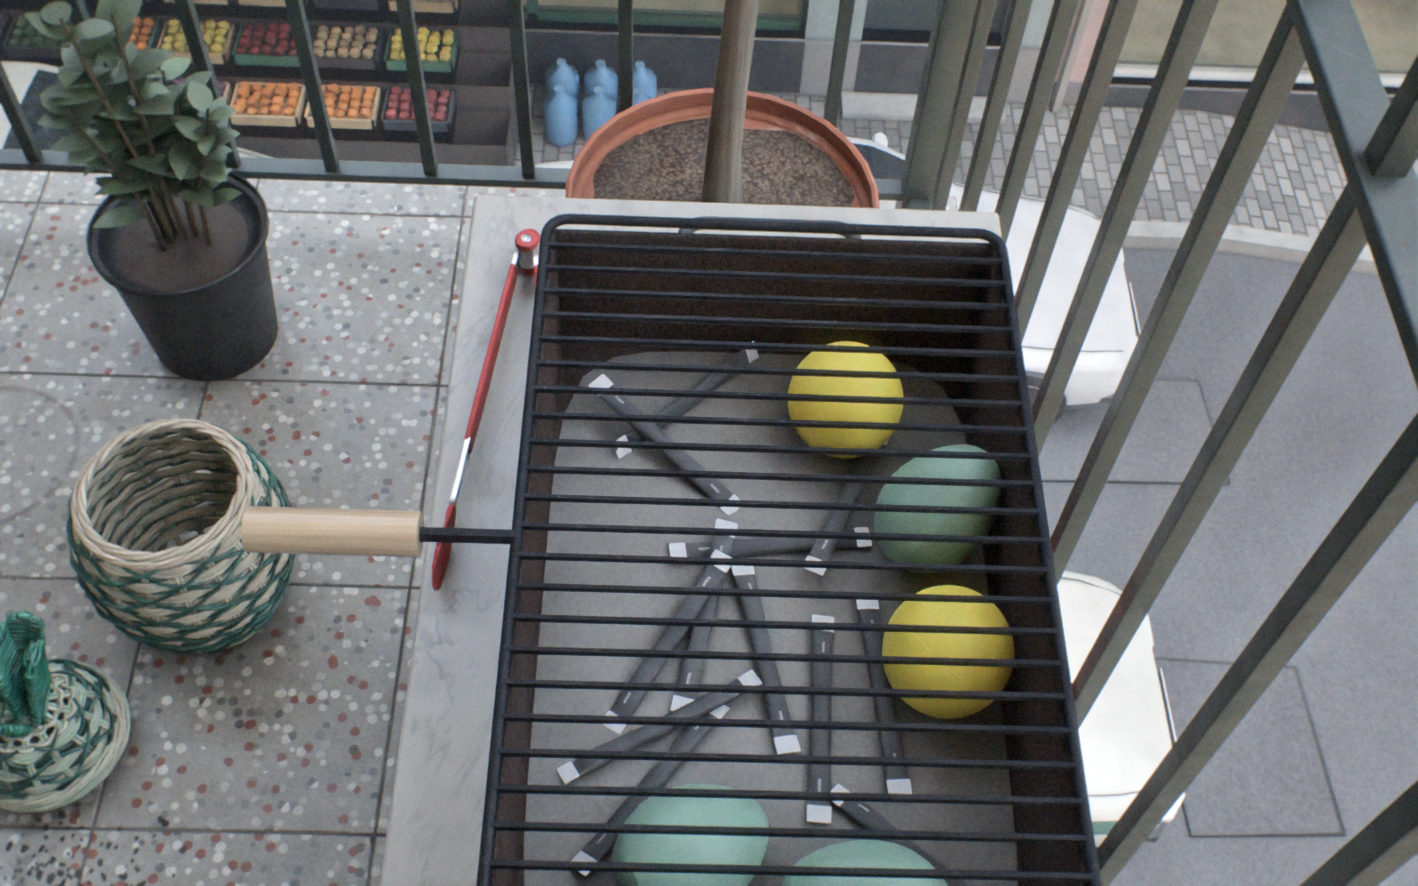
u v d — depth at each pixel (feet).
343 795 4.354
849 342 2.670
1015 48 3.962
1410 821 1.709
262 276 5.001
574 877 2.273
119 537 4.576
